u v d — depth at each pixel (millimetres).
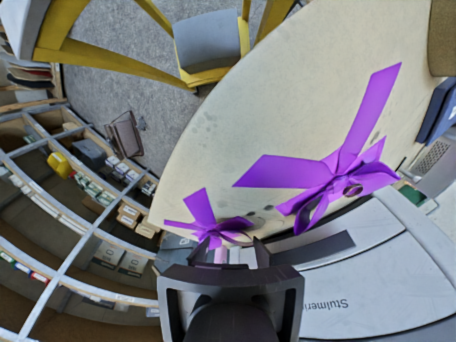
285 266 52
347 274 56
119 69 92
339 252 64
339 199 97
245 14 146
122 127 528
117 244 414
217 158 64
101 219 401
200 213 112
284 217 119
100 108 464
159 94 513
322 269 80
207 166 68
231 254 201
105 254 418
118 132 506
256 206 100
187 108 605
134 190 1017
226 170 70
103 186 503
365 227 67
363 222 72
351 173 61
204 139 55
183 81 332
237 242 133
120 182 828
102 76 305
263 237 180
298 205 100
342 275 59
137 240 759
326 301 52
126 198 631
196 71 312
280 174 70
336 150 53
